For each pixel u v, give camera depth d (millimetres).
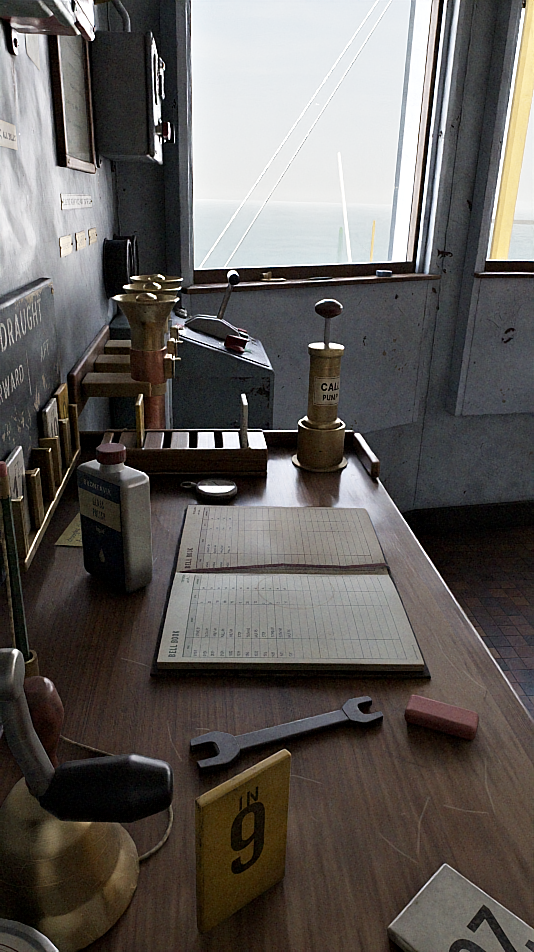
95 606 621
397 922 348
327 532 750
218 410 1524
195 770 446
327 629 580
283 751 345
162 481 898
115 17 1531
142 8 1558
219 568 677
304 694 518
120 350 1322
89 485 623
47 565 687
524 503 2844
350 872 381
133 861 376
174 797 426
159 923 352
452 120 2212
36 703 317
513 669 1994
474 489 2789
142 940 343
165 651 546
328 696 516
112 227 1573
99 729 478
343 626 584
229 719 491
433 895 362
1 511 418
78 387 1041
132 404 1501
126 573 628
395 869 384
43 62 879
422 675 538
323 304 885
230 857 338
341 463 964
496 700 517
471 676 543
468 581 2454
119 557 624
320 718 487
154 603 628
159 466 903
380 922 355
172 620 586
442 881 370
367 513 799
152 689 518
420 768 453
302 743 471
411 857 391
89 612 612
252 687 523
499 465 2773
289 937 347
